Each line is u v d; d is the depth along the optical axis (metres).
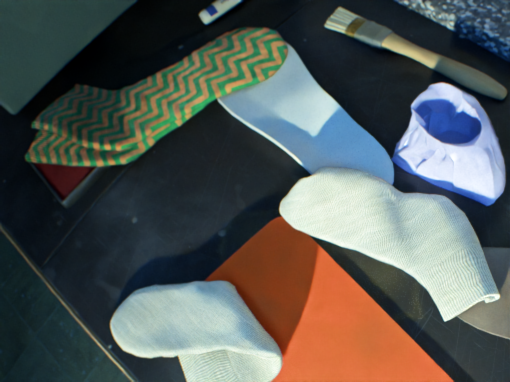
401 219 0.452
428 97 0.424
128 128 0.480
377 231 0.442
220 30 0.523
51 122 0.470
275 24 0.521
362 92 0.495
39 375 1.346
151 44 0.524
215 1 0.515
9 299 1.402
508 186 0.468
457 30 0.506
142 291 0.447
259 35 0.495
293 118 0.481
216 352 0.428
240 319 0.418
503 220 0.460
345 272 0.450
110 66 0.520
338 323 0.440
